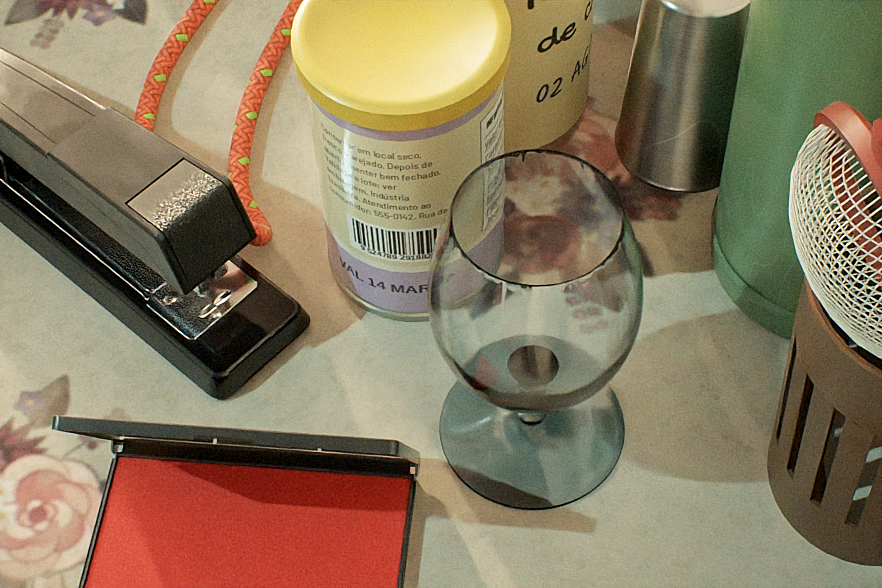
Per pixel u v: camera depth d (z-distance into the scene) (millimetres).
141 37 873
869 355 707
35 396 740
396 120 641
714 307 756
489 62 650
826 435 619
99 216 719
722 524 690
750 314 744
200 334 737
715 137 771
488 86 650
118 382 743
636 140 789
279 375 742
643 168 796
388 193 683
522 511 697
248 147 814
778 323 734
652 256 775
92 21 881
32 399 739
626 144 799
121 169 708
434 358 745
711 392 729
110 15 883
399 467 704
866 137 521
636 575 677
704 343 744
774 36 622
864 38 586
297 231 791
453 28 665
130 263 762
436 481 707
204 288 725
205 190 694
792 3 601
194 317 742
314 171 814
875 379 571
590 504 698
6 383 745
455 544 689
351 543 684
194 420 730
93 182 704
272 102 842
